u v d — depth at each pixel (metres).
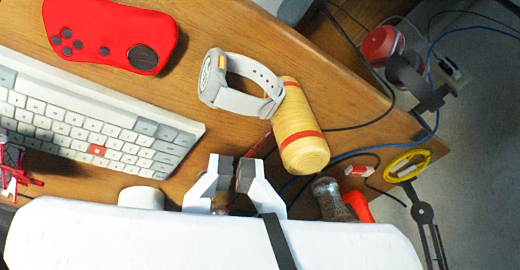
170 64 0.251
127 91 0.263
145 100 0.277
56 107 0.228
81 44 0.196
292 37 0.258
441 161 0.853
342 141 0.419
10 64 0.193
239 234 0.115
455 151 0.826
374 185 0.587
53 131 0.247
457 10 0.878
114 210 0.107
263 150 0.392
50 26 0.178
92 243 0.094
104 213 0.104
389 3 1.054
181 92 0.280
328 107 0.349
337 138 0.410
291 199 0.547
